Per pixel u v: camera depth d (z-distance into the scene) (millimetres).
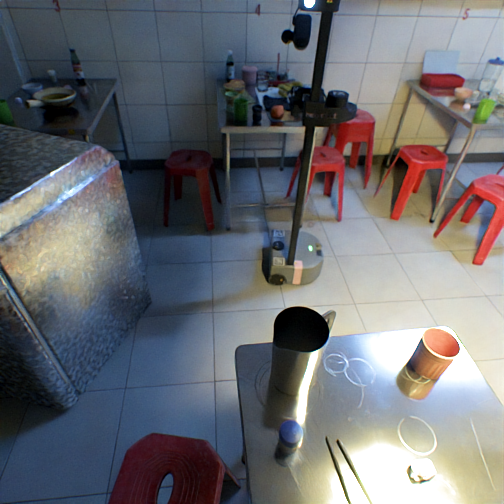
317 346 791
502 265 2268
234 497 1279
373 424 761
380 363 873
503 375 1679
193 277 2107
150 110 2738
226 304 1958
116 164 1345
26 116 1975
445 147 3157
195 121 2829
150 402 1532
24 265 1061
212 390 1581
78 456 1363
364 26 2505
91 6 2276
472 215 2542
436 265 2251
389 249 2356
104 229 1373
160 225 2481
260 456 707
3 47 2324
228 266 2188
